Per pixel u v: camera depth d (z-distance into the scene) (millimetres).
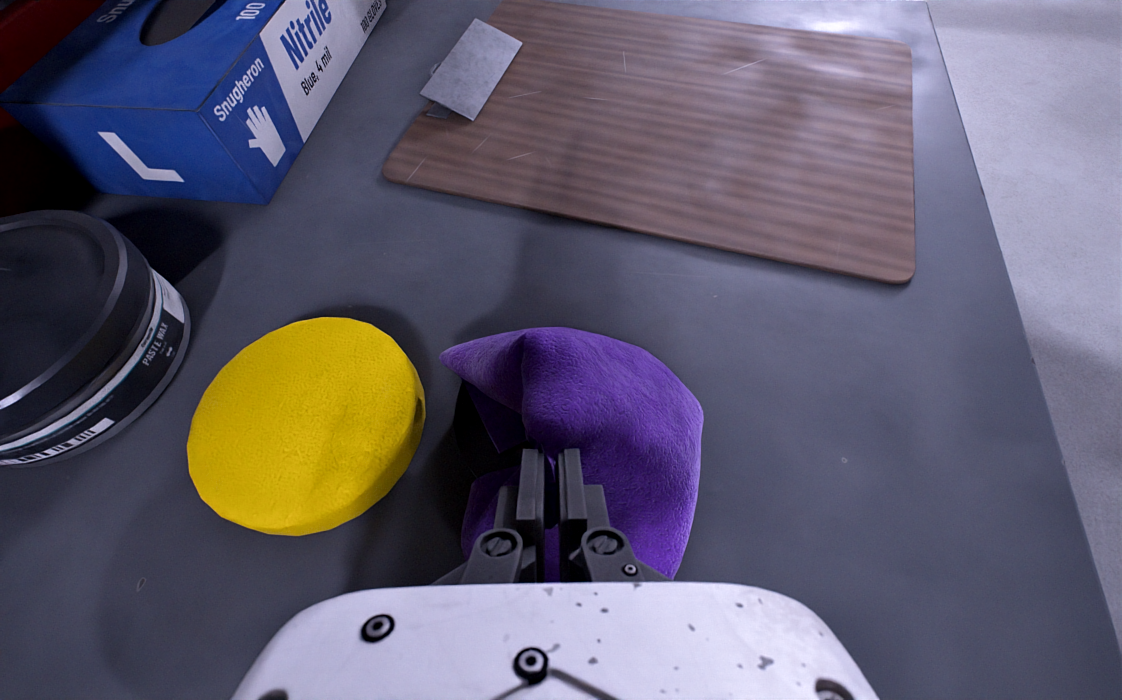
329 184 318
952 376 229
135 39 294
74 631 196
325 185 318
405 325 260
